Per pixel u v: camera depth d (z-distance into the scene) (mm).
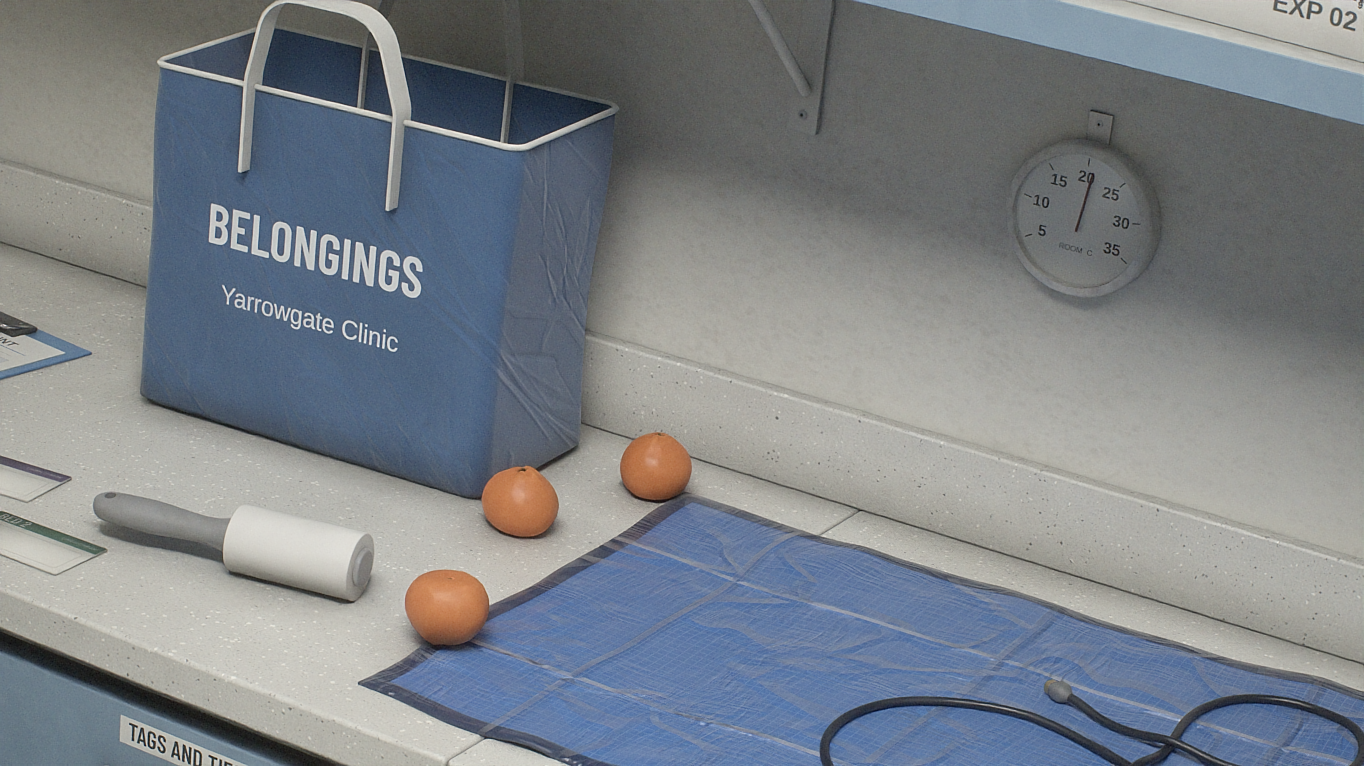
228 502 2498
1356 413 2402
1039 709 2296
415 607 2263
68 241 2985
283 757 2231
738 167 2621
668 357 2687
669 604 2404
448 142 2467
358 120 2498
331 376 2575
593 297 2726
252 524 2346
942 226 2541
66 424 2614
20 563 2345
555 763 2140
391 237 2513
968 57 2491
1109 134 2443
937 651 2374
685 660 2313
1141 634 2438
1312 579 2433
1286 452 2440
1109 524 2511
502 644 2304
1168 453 2491
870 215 2571
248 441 2623
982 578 2517
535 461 2612
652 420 2703
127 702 2283
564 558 2467
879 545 2558
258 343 2600
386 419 2563
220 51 2655
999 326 2538
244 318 2599
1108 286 2457
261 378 2609
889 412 2609
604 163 2582
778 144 2597
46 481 2490
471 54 2725
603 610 2380
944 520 2586
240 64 2689
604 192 2597
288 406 2604
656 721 2214
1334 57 2053
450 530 2494
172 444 2598
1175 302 2455
